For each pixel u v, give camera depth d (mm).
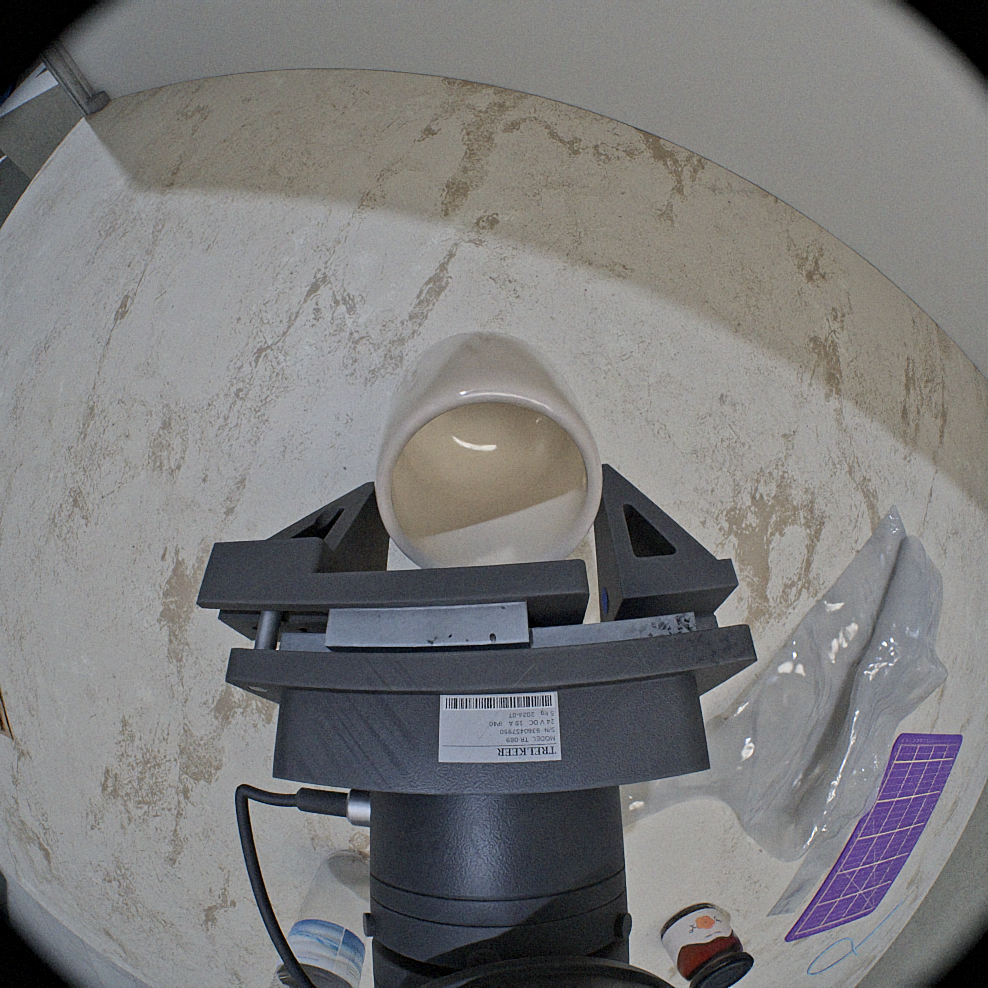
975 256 226
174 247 276
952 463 332
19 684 227
